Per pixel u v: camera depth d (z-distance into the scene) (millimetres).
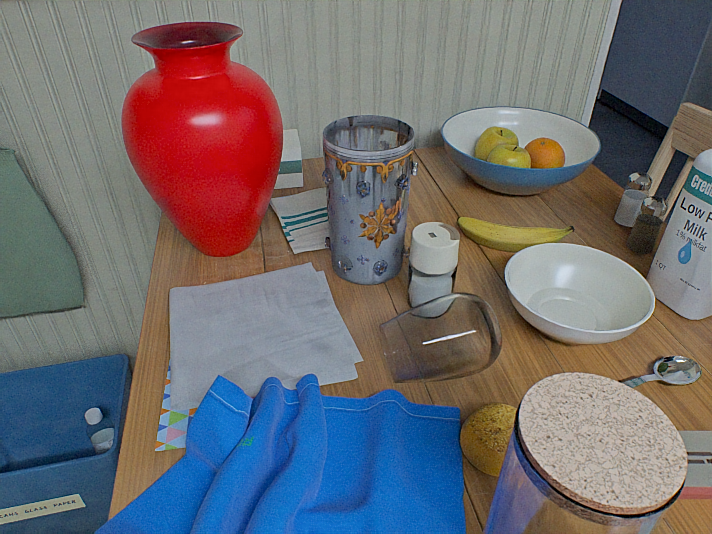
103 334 1238
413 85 1036
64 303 1092
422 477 493
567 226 850
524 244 768
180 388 567
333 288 724
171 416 552
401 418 535
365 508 441
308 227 830
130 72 921
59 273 1046
